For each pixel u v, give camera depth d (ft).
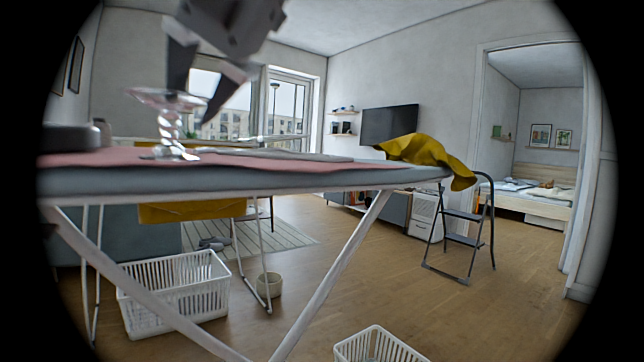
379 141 11.563
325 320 4.230
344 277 5.778
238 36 0.570
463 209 8.703
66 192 0.490
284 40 12.803
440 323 4.255
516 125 17.159
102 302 3.860
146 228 4.826
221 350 1.503
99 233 3.773
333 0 8.791
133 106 9.817
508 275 6.163
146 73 9.886
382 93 11.653
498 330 4.016
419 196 8.670
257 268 5.892
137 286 1.192
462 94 8.635
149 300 1.223
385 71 11.461
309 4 9.170
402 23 10.070
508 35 7.212
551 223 10.737
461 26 8.457
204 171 0.672
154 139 2.796
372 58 12.084
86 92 8.281
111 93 9.239
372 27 10.713
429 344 3.726
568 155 14.580
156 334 3.390
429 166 1.717
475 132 8.293
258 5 0.522
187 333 1.362
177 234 5.207
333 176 0.927
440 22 9.109
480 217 5.988
